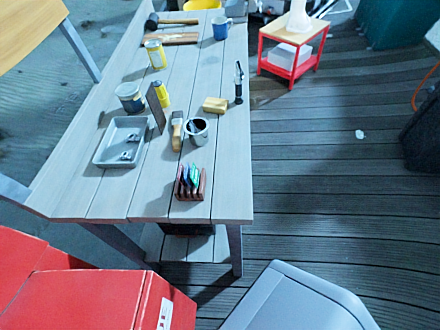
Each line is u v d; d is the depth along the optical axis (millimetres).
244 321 623
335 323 490
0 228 521
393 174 1639
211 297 1280
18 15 624
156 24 1325
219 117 880
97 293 564
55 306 560
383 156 1734
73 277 590
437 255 1340
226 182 704
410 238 1390
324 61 2511
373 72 2323
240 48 1164
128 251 1024
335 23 2956
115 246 970
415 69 2283
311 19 2119
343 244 1389
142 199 694
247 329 598
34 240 587
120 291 561
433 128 1493
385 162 1701
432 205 1497
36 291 584
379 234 1410
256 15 3058
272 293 640
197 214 650
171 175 737
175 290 774
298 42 1914
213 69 1076
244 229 1487
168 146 813
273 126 2009
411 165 1608
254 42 2875
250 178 706
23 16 633
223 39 1224
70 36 783
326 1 2972
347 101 2115
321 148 1824
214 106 878
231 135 820
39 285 590
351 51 2571
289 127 1986
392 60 2398
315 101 2152
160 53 1051
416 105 2006
